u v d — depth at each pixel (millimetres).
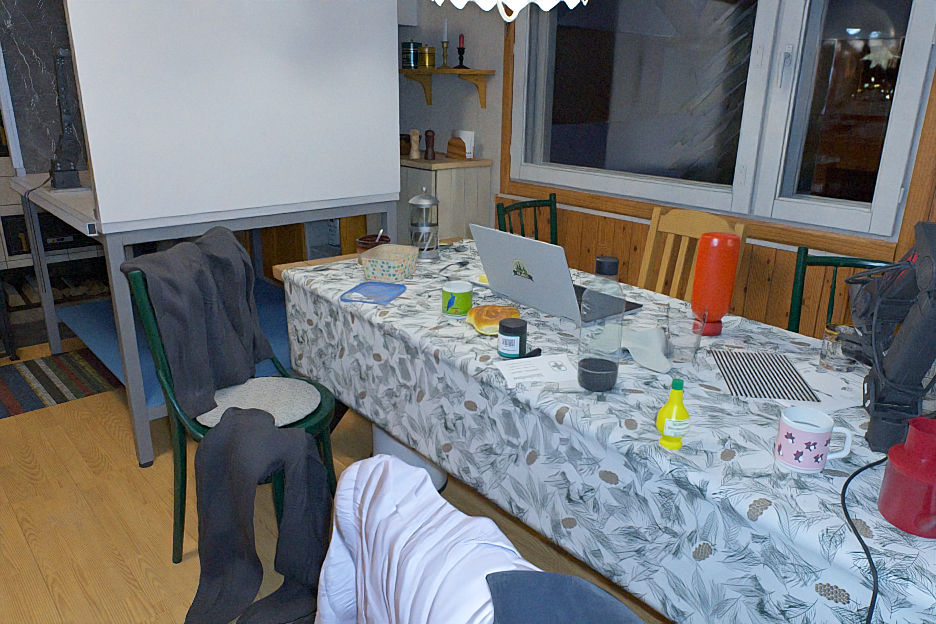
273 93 2447
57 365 3344
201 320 1851
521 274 1838
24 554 2033
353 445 2675
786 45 2279
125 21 2087
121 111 2141
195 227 2398
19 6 3049
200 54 2252
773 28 2305
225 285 2021
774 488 1067
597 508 1289
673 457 1147
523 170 3281
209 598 1860
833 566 943
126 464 2514
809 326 2423
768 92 2381
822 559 952
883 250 2198
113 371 2722
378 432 2290
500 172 3414
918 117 2068
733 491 1056
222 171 2395
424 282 2133
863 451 1187
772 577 1022
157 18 2143
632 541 1233
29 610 1822
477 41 3368
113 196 2185
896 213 2149
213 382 1986
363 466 852
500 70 3293
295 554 1792
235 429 1750
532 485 1428
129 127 2167
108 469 2480
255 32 2352
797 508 1016
